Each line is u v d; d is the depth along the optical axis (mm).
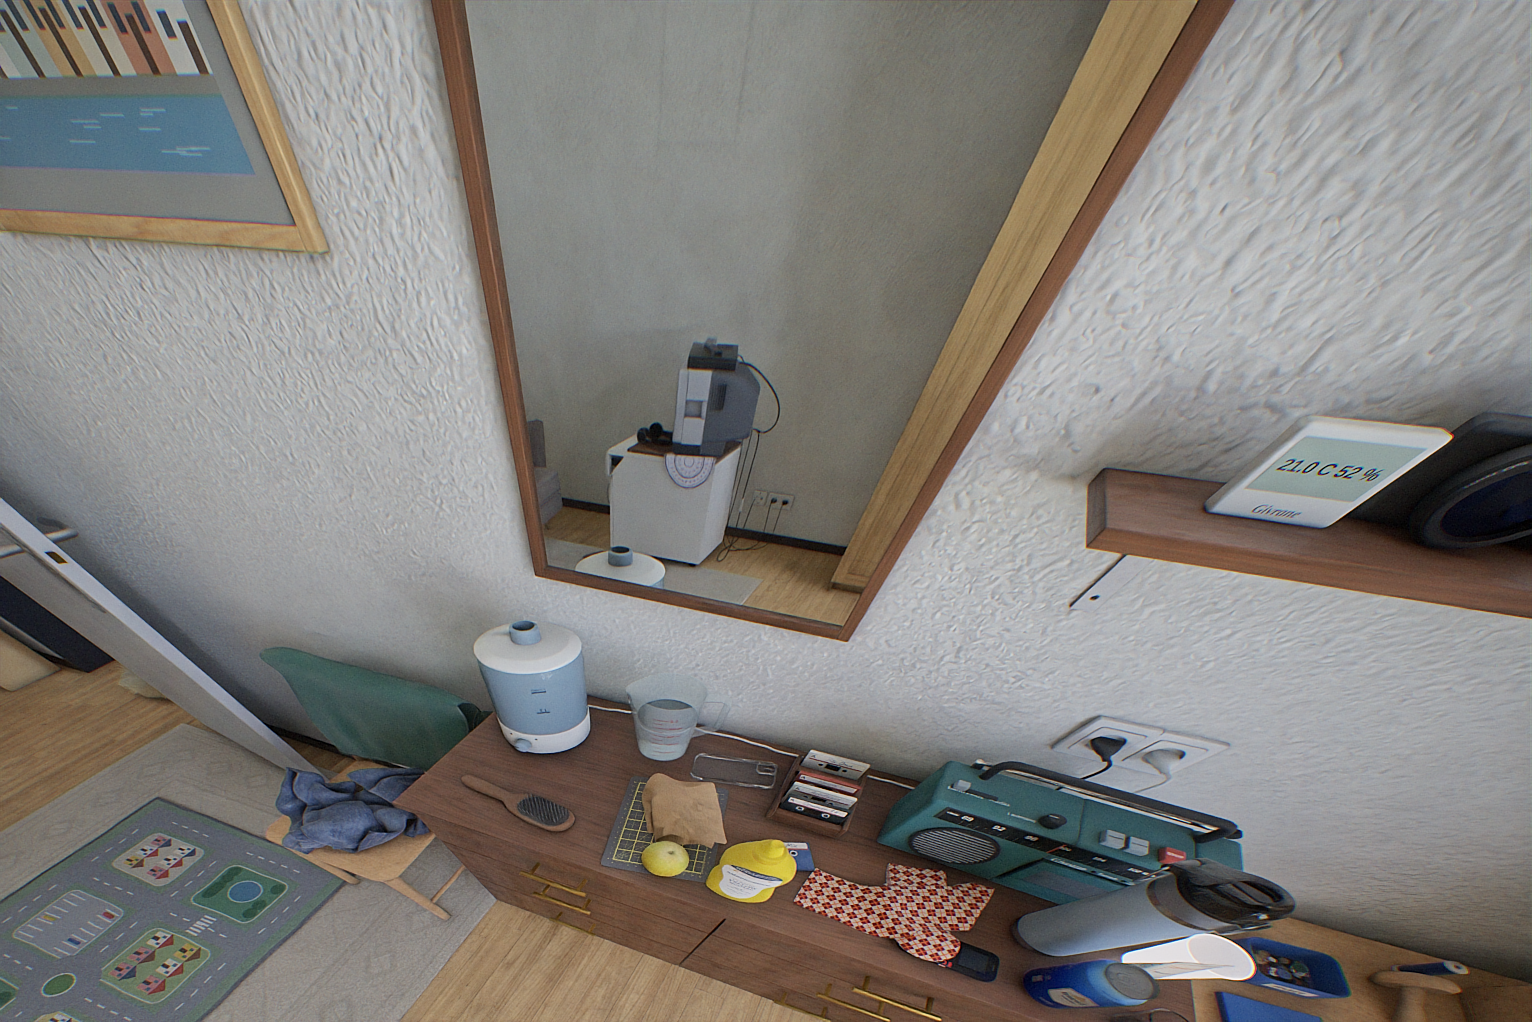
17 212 538
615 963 1436
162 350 639
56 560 871
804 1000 1095
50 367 731
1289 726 552
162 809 1733
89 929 1465
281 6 356
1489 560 322
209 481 826
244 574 1042
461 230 429
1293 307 318
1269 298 318
